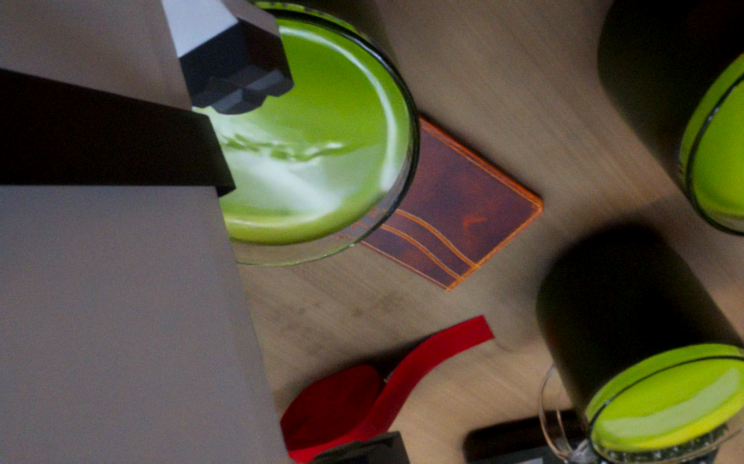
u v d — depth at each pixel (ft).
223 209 0.725
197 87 0.419
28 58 0.218
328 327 1.278
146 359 0.216
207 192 0.275
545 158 1.095
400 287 1.237
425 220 1.115
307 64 0.632
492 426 1.570
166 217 0.246
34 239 0.197
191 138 0.268
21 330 0.183
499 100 1.013
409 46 0.937
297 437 1.299
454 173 1.061
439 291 1.259
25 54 0.217
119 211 0.228
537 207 1.133
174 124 0.259
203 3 0.393
